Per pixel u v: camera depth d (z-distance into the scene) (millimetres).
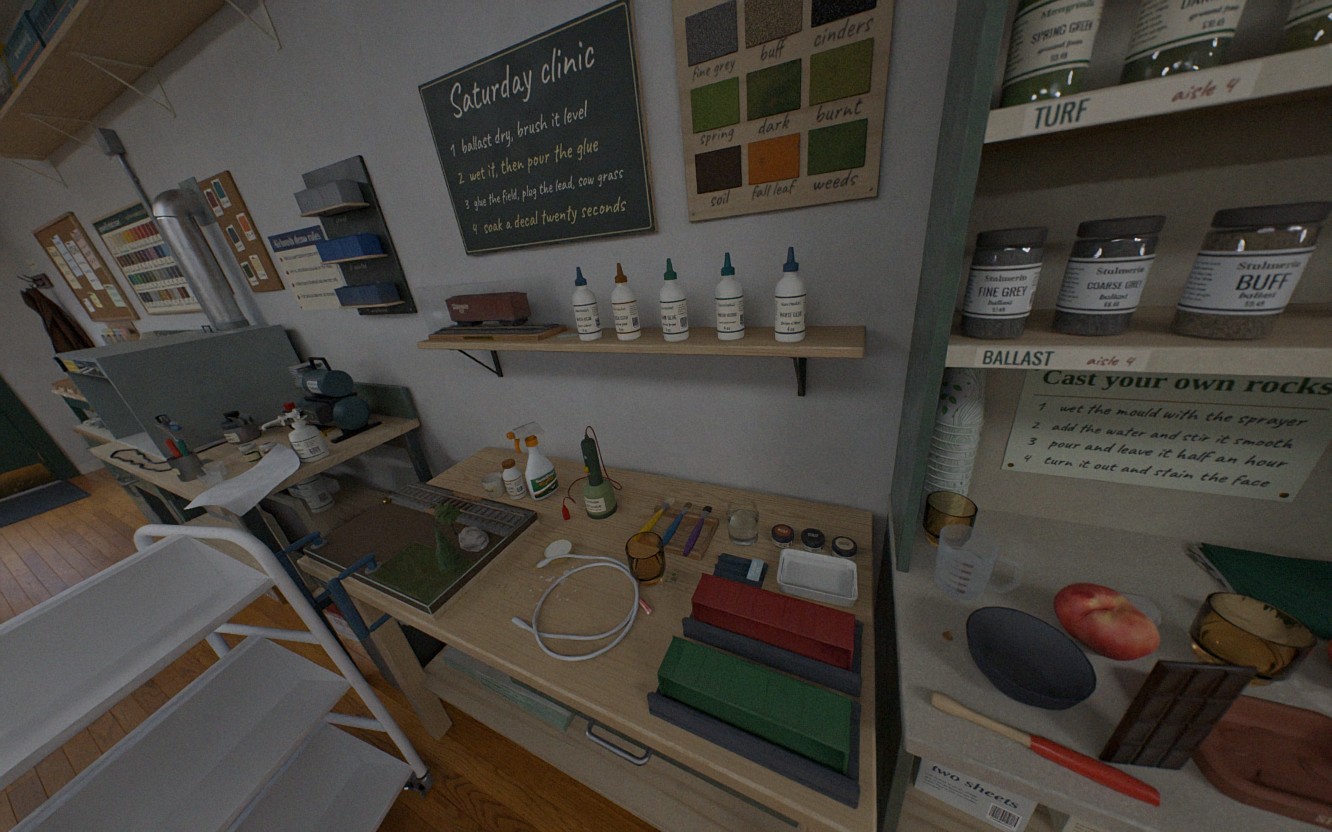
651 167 837
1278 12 453
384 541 944
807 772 468
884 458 875
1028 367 494
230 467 1346
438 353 1397
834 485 953
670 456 1135
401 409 1587
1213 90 357
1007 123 419
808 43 643
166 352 1435
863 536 853
